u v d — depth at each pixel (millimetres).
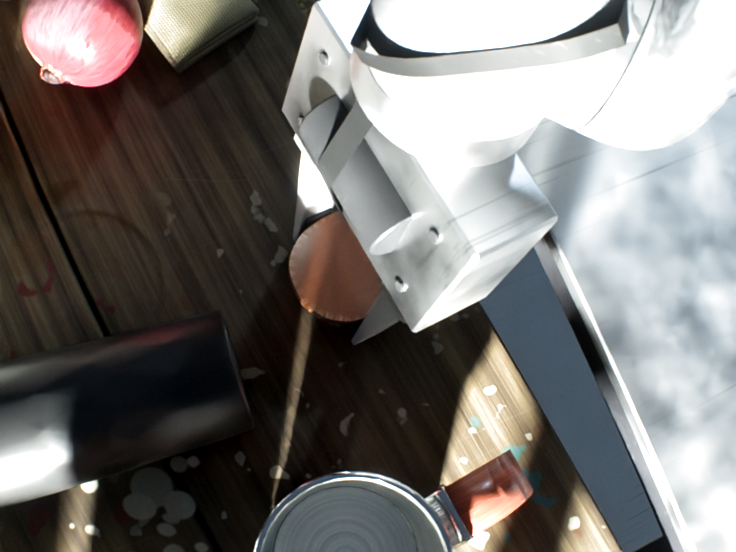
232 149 557
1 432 431
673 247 537
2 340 518
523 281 1047
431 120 309
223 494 505
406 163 356
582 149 549
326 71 383
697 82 261
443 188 347
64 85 561
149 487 503
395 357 531
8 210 538
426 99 301
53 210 541
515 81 280
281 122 563
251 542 500
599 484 994
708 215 544
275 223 547
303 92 412
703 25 247
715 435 510
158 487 504
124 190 546
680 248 537
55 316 524
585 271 530
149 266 535
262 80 570
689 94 265
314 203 496
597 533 512
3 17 572
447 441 521
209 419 458
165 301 531
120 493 501
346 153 369
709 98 267
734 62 254
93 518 497
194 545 497
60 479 449
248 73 570
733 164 554
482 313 541
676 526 505
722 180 551
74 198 543
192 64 569
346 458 515
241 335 529
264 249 542
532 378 1020
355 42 306
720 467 505
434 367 531
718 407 514
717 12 242
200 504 503
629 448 542
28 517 493
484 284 397
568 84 273
